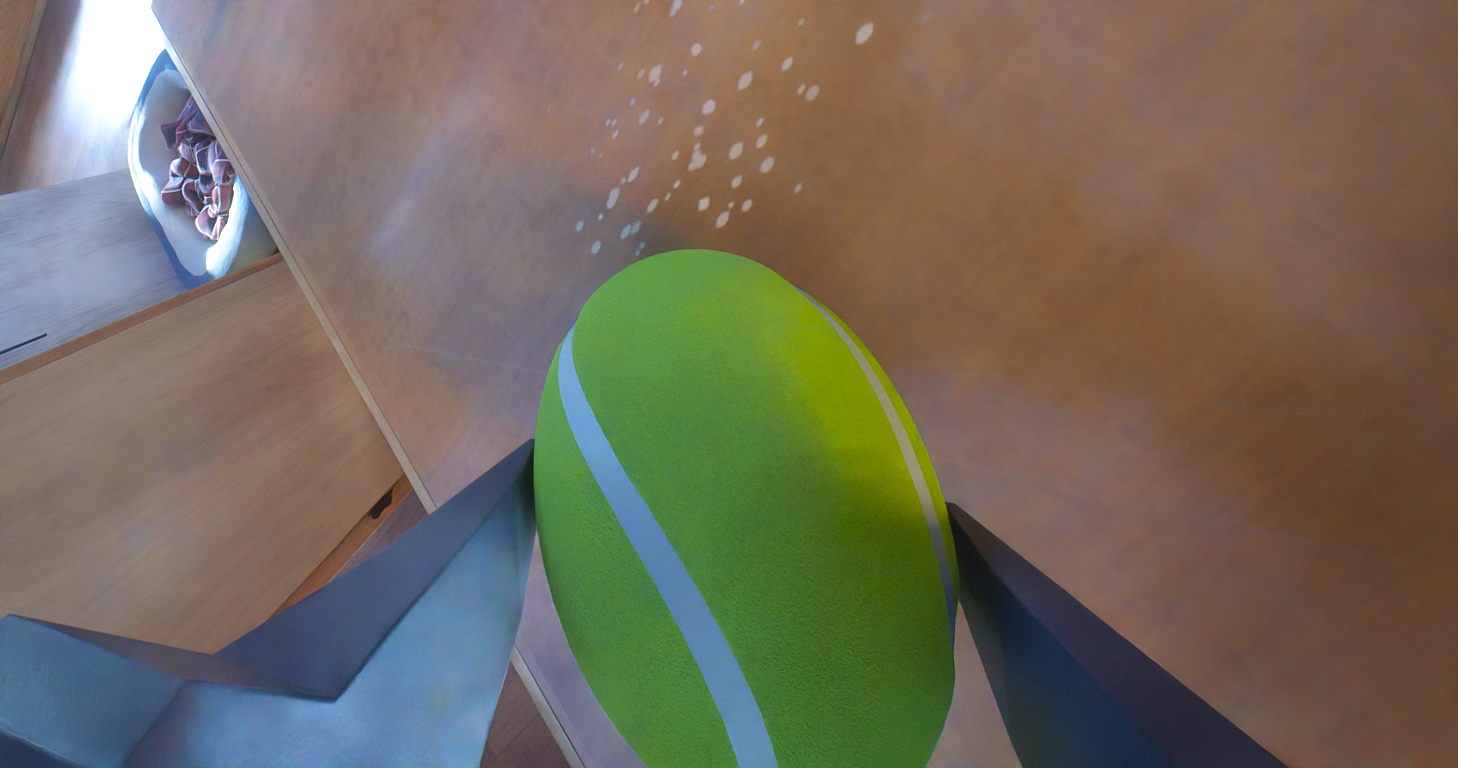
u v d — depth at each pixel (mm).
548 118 152
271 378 1202
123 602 840
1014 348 101
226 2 232
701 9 131
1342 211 82
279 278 1391
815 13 119
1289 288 85
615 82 142
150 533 914
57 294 1489
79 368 1025
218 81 234
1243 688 86
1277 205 86
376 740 60
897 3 111
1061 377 98
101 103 2198
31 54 2569
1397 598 79
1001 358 102
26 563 815
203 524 959
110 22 2175
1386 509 80
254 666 59
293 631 63
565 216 148
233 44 229
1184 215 91
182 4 250
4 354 1333
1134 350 93
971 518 81
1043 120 100
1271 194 86
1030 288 100
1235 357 87
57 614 796
